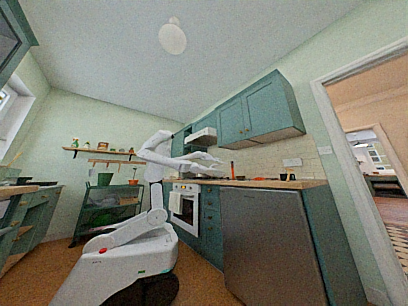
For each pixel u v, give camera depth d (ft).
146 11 3.442
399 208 8.812
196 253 3.966
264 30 3.933
